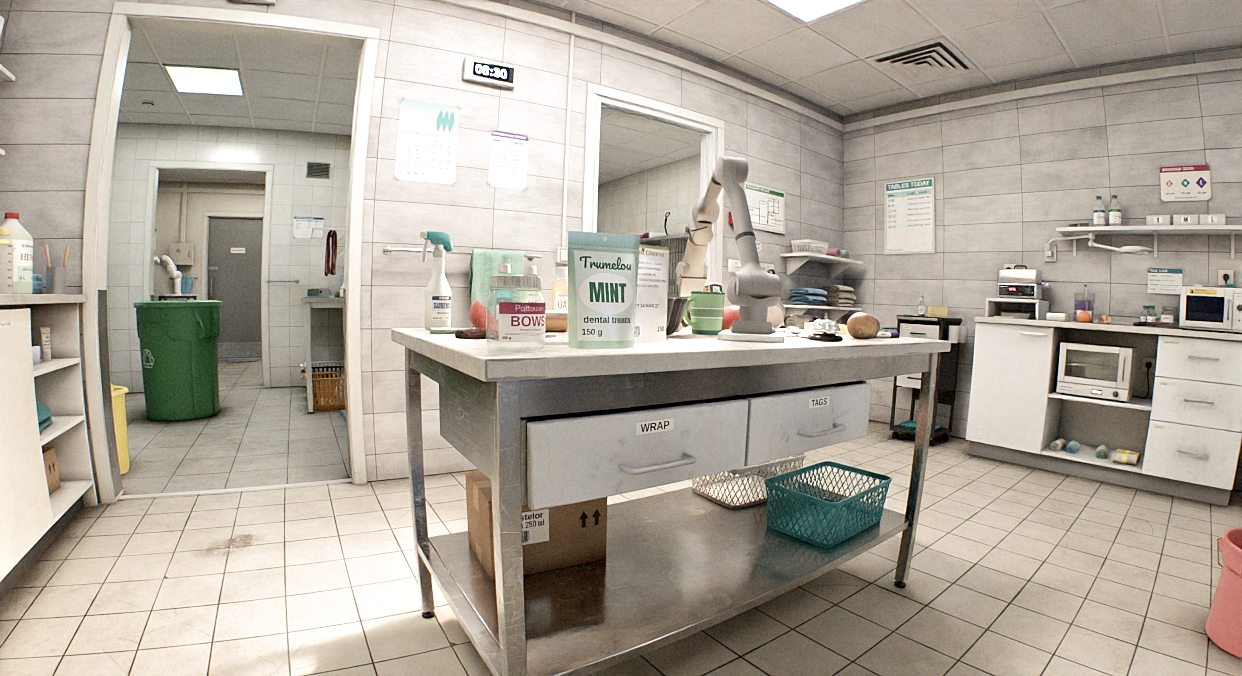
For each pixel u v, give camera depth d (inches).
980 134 127.83
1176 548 58.85
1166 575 52.22
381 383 94.79
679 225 240.63
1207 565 51.99
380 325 93.89
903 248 151.16
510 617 30.38
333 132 187.08
